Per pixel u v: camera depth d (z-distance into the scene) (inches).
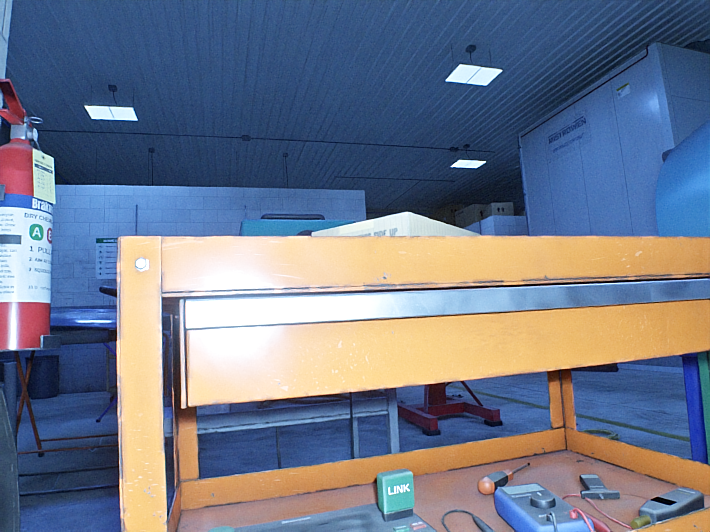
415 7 200.52
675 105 198.85
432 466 35.89
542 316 19.71
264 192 292.19
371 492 32.54
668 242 22.55
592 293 19.36
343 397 60.22
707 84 207.39
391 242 18.40
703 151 37.64
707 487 27.07
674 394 149.37
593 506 27.30
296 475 33.00
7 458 38.34
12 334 31.48
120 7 186.50
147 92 256.30
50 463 108.27
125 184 413.65
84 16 189.70
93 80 240.47
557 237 20.66
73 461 109.77
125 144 326.62
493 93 284.03
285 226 55.89
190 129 310.31
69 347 250.28
